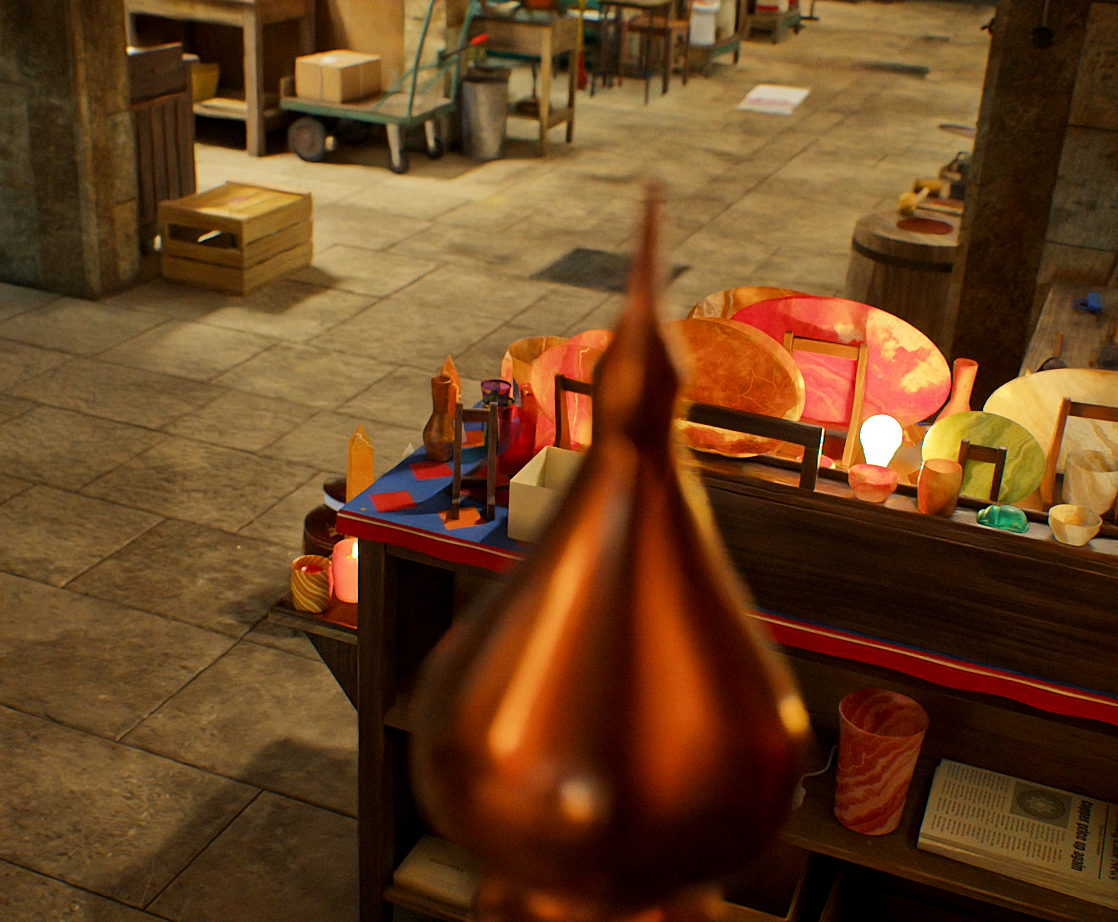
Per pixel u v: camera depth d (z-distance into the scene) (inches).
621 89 413.74
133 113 234.74
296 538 161.49
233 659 138.94
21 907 107.54
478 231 275.41
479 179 311.39
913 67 477.72
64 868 111.55
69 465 174.97
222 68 342.23
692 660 17.22
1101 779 94.38
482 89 320.47
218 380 201.71
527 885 17.42
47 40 214.09
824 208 305.26
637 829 16.85
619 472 17.06
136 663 137.43
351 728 129.94
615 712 16.92
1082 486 80.16
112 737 126.93
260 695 133.79
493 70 342.36
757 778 17.44
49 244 227.65
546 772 16.93
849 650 82.72
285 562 156.45
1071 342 133.23
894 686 97.62
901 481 91.36
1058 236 170.66
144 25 346.03
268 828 117.08
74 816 117.08
